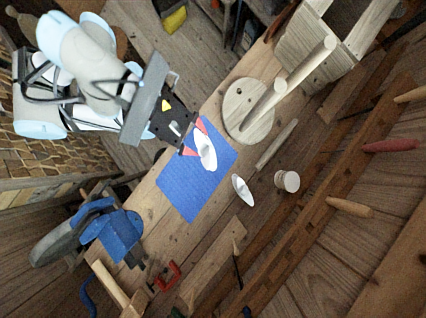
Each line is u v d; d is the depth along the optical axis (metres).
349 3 0.417
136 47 1.419
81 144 1.068
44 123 0.224
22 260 0.597
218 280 0.459
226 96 0.449
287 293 0.268
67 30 0.123
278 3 0.809
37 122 0.216
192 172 0.473
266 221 0.467
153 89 0.146
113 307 0.786
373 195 0.252
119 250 0.367
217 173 0.473
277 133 0.483
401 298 0.147
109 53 0.156
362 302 0.170
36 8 1.173
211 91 1.392
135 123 0.145
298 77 0.262
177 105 0.229
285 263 0.287
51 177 0.705
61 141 0.918
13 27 1.132
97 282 0.798
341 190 0.295
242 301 0.284
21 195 0.642
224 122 0.448
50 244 0.501
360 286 0.190
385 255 0.187
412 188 0.208
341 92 0.479
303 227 0.291
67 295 0.653
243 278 0.397
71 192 0.935
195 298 0.413
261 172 0.476
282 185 0.422
